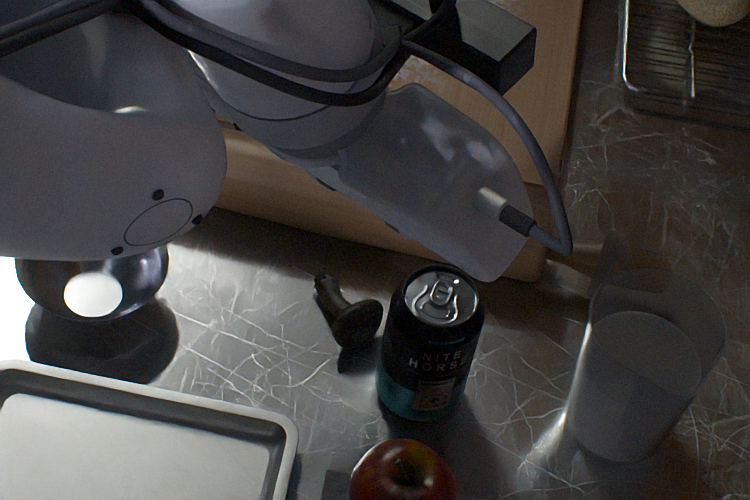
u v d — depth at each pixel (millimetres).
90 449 1037
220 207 1149
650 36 1300
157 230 616
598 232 1192
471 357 1037
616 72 1292
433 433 1073
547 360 1118
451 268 1026
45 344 1083
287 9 629
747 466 1084
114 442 1041
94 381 1052
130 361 1082
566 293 1155
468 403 1090
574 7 1306
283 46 647
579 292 1156
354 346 1097
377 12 772
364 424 1072
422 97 741
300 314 1119
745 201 1225
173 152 592
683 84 1292
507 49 750
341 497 1036
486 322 1132
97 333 1092
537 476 1062
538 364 1115
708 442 1092
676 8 1344
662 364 1041
